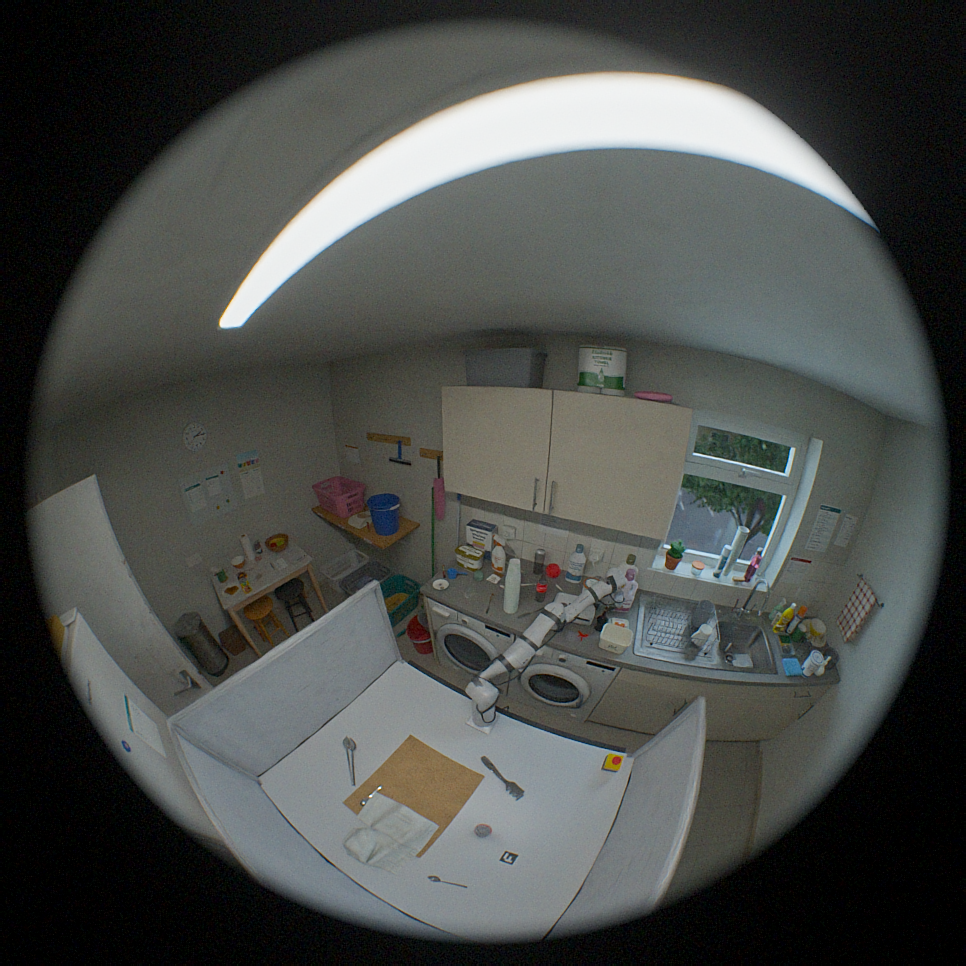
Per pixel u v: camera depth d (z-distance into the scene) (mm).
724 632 1137
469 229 338
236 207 128
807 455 890
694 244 252
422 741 817
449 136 96
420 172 140
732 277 297
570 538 1688
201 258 184
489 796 589
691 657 983
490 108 68
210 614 1492
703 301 468
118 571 339
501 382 1325
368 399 2220
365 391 2212
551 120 75
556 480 1293
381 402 2150
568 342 1351
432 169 137
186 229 104
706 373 1043
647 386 1224
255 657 1593
